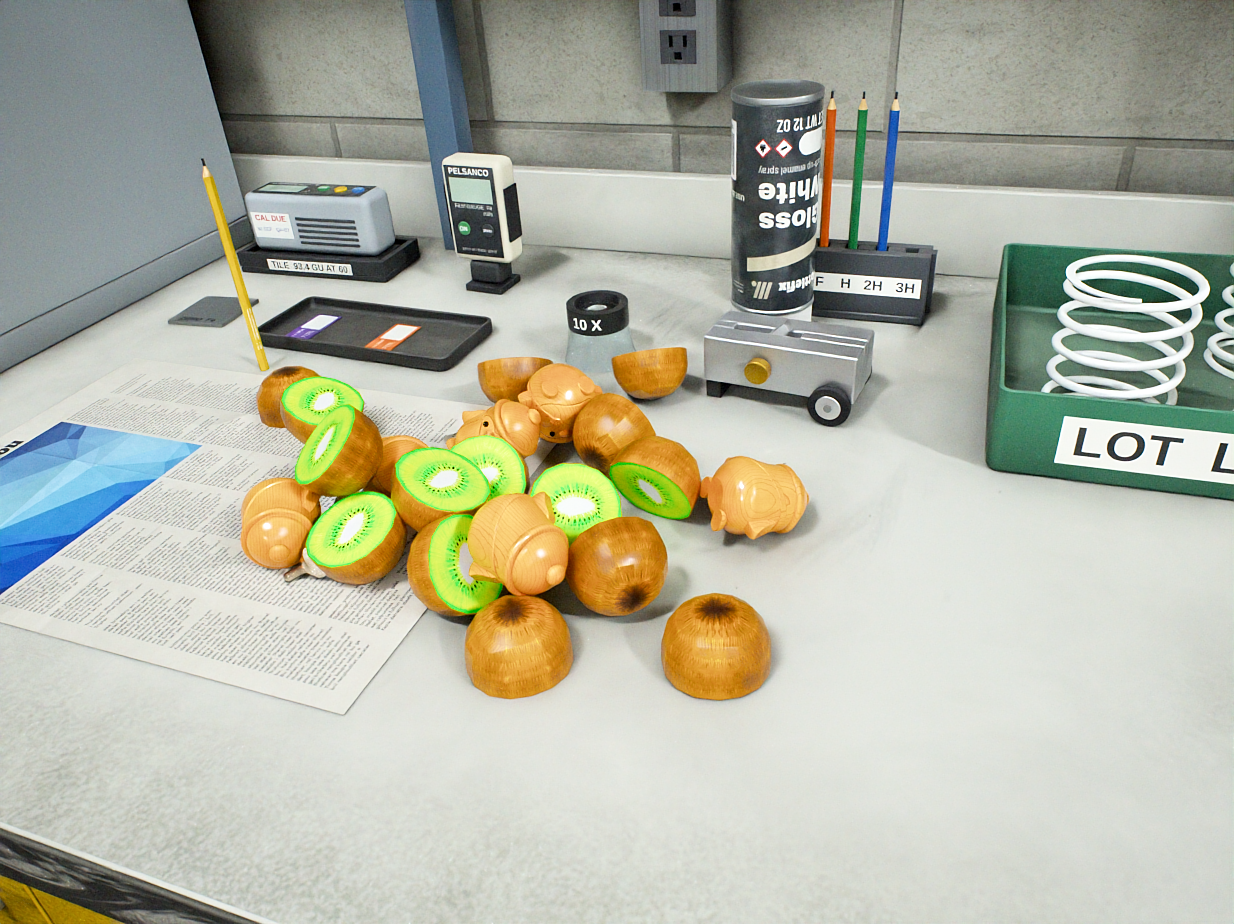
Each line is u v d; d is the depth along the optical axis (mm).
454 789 420
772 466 547
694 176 914
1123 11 753
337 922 370
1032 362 715
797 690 457
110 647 511
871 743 428
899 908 361
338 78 1029
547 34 924
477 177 847
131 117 904
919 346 757
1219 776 402
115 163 894
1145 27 753
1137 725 427
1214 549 526
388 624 513
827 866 377
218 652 503
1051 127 814
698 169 943
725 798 407
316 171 1058
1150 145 795
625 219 958
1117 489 579
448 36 902
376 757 438
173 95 946
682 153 940
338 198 928
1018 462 592
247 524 537
